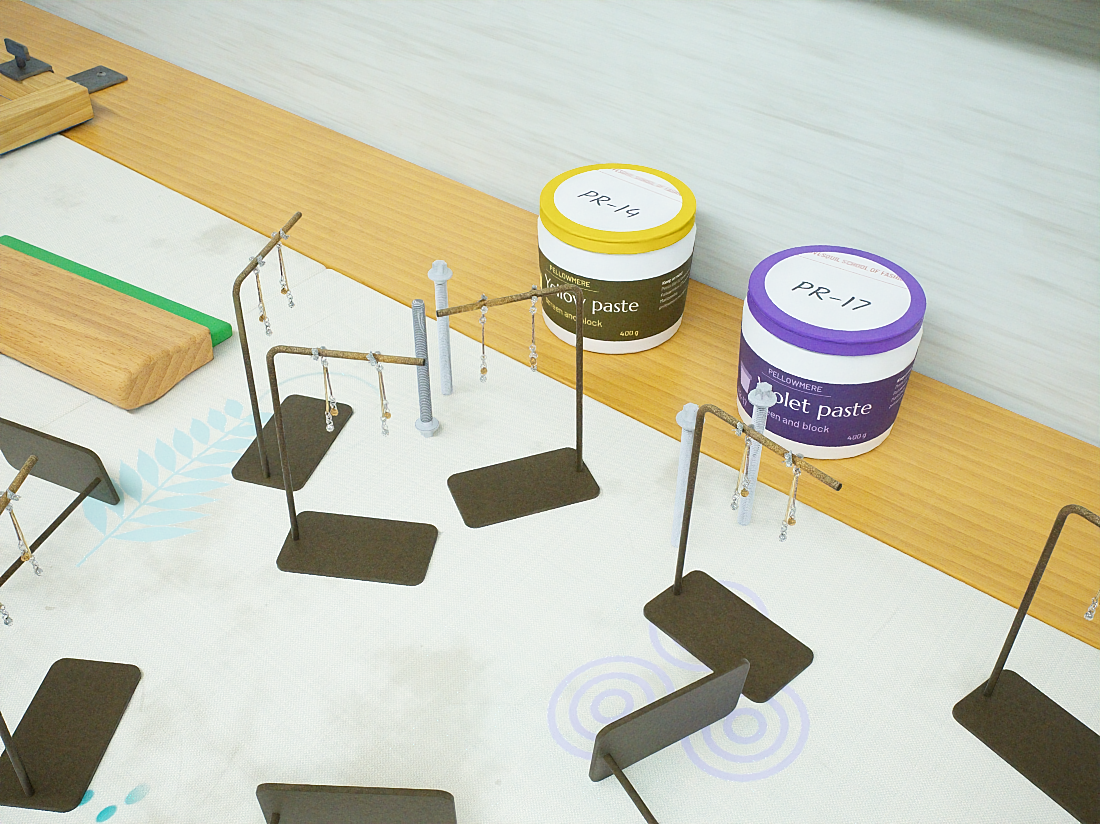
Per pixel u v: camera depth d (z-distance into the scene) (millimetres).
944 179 750
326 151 1077
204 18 1163
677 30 822
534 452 758
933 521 713
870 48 738
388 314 877
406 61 1011
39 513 712
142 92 1171
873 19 728
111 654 630
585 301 812
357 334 857
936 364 822
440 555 688
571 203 813
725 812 560
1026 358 775
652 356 839
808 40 762
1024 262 743
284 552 684
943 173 748
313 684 616
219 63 1184
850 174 791
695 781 573
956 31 699
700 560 686
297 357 835
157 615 651
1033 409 791
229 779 572
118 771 575
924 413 792
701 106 840
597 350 838
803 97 785
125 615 651
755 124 819
